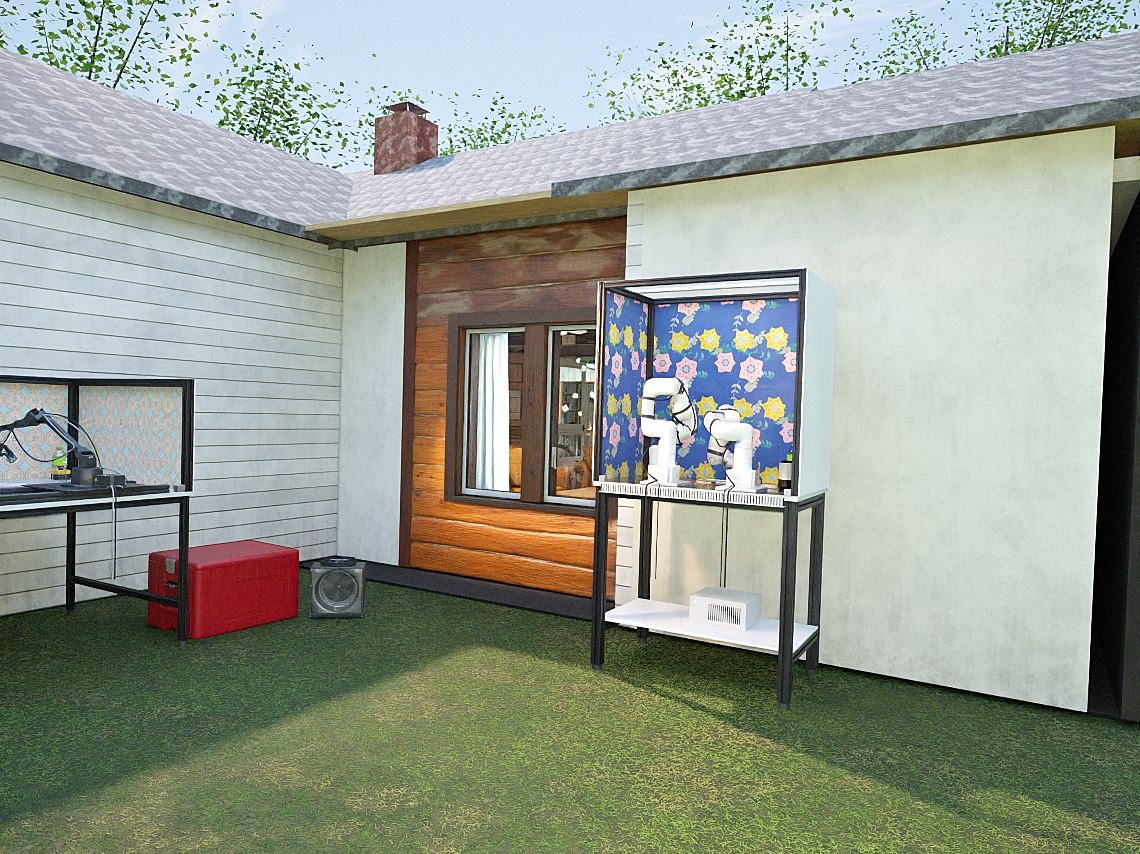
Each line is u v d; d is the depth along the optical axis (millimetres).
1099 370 3336
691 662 3906
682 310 4139
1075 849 2275
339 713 3123
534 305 5413
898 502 3752
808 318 3268
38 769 2577
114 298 4807
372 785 2535
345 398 6363
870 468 3817
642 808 2438
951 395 3630
